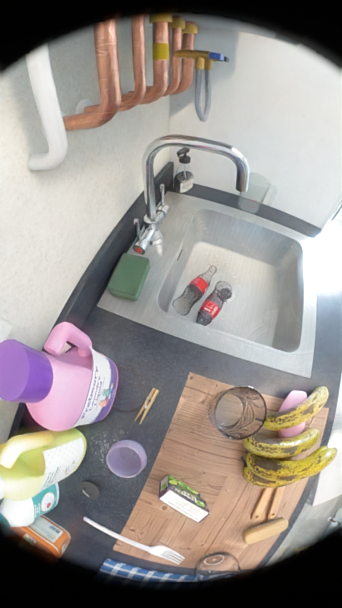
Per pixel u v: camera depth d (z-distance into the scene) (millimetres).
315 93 233
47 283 297
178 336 405
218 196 609
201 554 179
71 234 316
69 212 290
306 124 323
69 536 180
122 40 144
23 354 136
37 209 223
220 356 389
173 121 462
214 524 224
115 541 195
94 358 251
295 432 287
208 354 391
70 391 189
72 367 201
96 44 72
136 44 100
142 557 172
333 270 492
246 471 265
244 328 564
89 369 233
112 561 155
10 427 245
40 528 151
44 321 313
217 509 242
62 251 309
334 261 508
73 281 368
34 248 245
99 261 403
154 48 130
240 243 642
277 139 402
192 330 410
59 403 175
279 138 397
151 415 337
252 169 520
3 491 89
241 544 187
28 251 236
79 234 338
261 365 379
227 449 304
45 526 166
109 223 422
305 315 426
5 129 116
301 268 505
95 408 260
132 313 425
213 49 228
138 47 105
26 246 229
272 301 603
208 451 304
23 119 128
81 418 217
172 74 203
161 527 222
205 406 343
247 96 327
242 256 678
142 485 272
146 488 267
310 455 245
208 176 602
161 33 105
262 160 480
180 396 354
